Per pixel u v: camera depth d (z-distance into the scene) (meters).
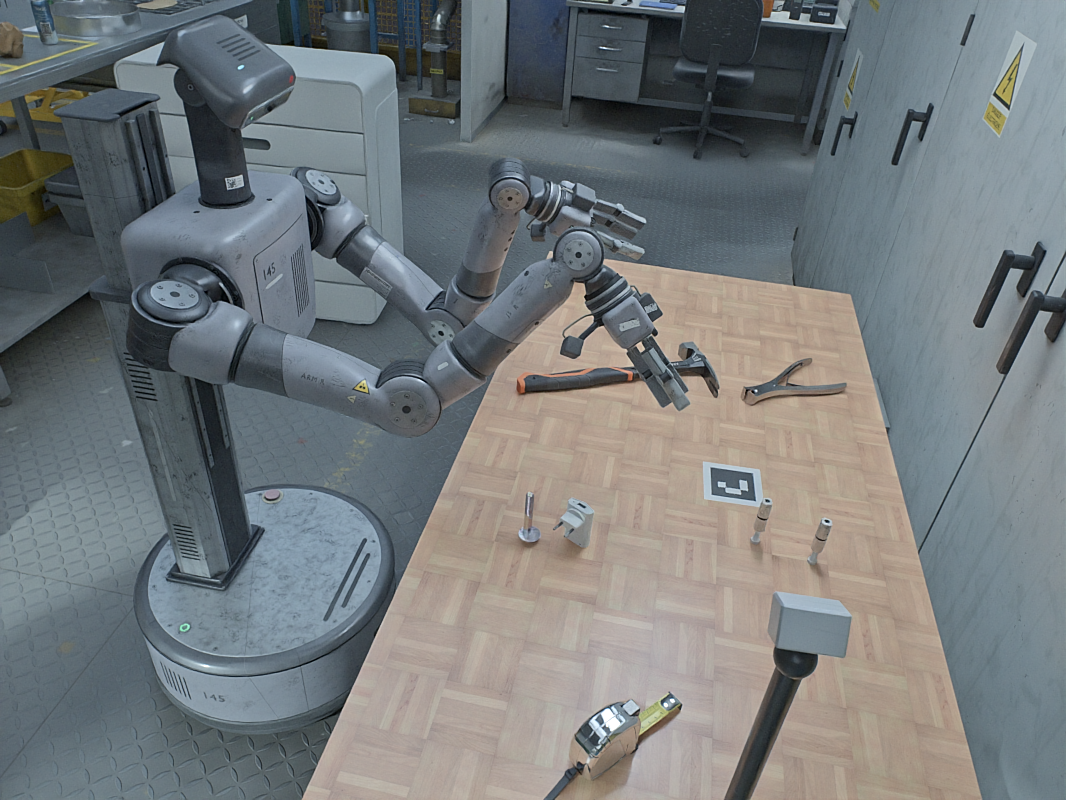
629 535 1.153
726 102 5.548
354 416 1.091
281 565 1.664
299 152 2.602
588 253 1.014
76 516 2.097
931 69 1.881
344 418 2.506
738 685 0.958
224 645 1.497
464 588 1.055
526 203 1.240
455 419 2.536
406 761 0.856
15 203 2.996
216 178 1.139
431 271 3.363
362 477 2.287
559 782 0.836
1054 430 1.069
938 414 1.484
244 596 1.593
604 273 1.023
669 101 5.619
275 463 2.314
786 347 1.613
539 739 0.886
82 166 1.129
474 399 2.630
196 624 1.532
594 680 0.952
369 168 2.616
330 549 1.709
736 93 5.503
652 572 1.097
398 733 0.882
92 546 2.016
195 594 1.590
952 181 1.615
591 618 1.027
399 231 3.076
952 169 1.627
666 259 3.595
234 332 1.032
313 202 1.328
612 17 4.700
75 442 2.338
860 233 2.297
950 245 1.567
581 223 1.253
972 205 1.488
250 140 2.614
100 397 2.521
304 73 2.494
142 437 1.404
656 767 0.867
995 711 1.101
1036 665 1.018
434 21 4.935
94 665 1.740
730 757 0.882
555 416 1.377
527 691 0.934
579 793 0.839
